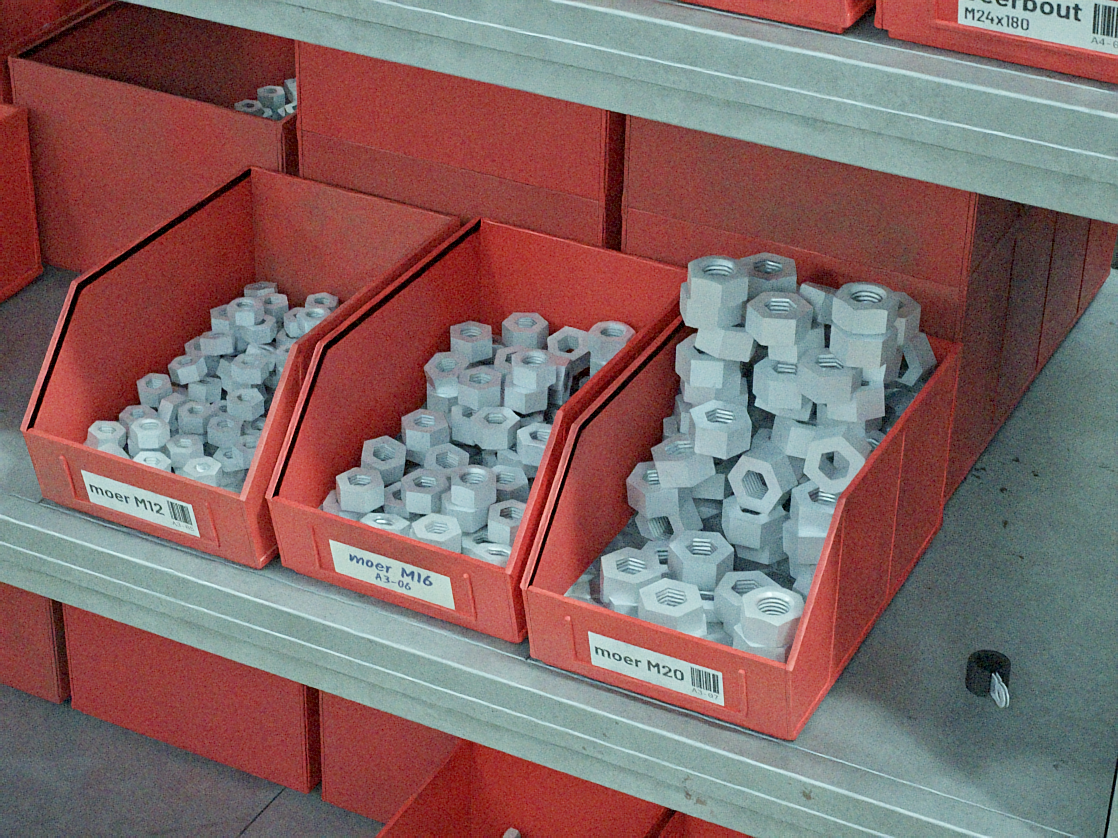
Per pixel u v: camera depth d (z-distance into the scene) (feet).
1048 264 5.019
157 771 6.007
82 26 5.490
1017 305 4.872
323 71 4.918
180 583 4.540
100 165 5.317
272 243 5.113
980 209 4.440
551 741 4.286
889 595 4.447
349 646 4.413
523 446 4.571
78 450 4.541
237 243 5.080
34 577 4.718
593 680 4.284
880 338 4.259
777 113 3.525
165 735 6.058
